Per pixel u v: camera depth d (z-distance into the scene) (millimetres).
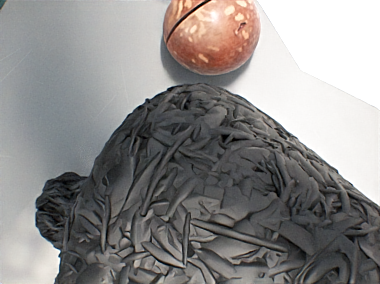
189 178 123
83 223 121
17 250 190
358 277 115
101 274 118
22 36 202
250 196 122
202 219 120
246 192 122
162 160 124
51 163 195
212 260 116
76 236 121
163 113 133
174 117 133
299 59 204
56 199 173
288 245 118
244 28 181
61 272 121
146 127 130
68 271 120
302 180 128
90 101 199
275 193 124
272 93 202
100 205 122
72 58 201
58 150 196
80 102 199
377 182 199
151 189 121
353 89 202
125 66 202
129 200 121
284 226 119
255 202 122
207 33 179
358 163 200
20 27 202
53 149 196
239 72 203
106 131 198
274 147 134
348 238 120
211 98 142
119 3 205
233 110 142
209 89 147
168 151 126
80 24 203
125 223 120
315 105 202
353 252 118
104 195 122
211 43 180
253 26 183
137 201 121
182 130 130
